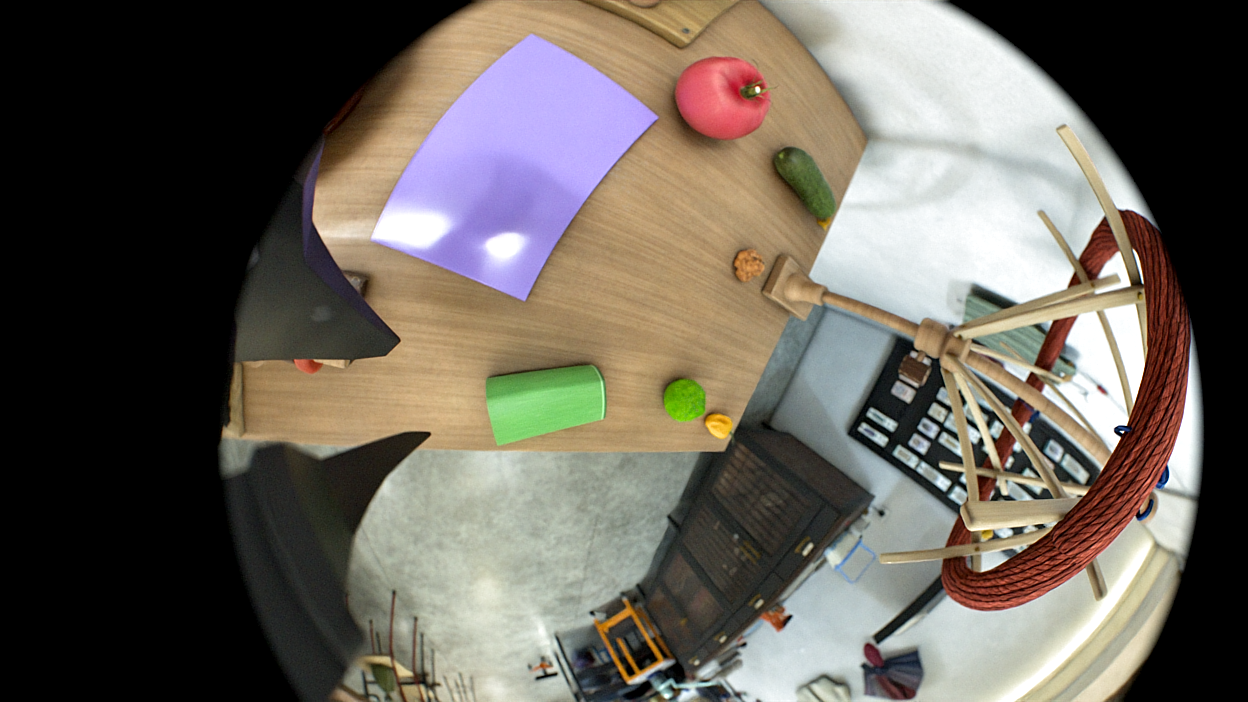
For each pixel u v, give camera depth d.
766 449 1.529
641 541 2.112
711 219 0.274
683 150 0.203
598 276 0.245
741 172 0.251
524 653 2.014
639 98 0.141
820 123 0.241
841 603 1.723
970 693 0.841
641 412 0.376
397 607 0.874
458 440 0.232
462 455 0.932
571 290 0.236
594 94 0.115
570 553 1.682
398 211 0.083
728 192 0.262
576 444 0.338
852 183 0.468
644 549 2.205
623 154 0.178
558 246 0.203
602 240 0.225
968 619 1.054
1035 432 0.896
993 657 0.830
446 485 0.927
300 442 0.078
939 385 1.346
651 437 0.412
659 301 0.302
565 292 0.234
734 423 0.519
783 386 2.129
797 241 0.364
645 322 0.307
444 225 0.121
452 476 0.934
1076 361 0.349
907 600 1.388
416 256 0.118
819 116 0.232
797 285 0.362
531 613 1.755
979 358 0.207
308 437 0.087
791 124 0.228
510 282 0.188
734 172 0.247
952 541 0.259
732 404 0.485
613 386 0.328
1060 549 0.062
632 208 0.220
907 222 0.493
